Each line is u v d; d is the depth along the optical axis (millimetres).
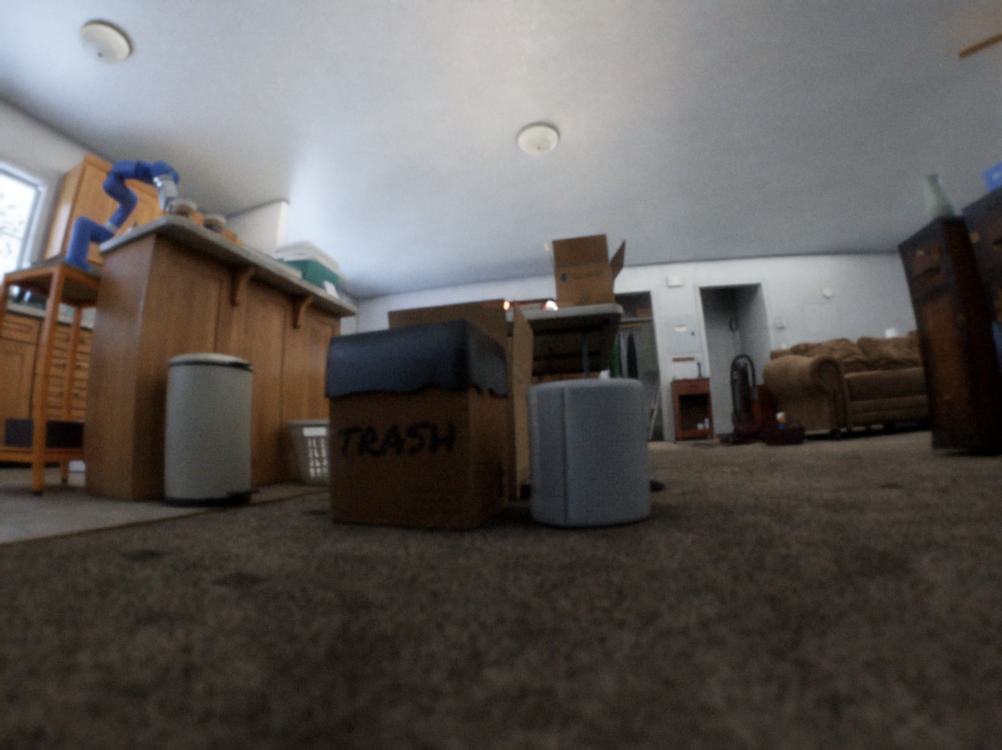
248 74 2094
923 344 1203
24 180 1960
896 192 3241
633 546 640
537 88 2450
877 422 2339
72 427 1139
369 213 3969
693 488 1176
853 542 487
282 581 500
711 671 266
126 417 1054
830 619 305
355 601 452
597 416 811
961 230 999
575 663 306
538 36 2033
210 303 1368
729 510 825
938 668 190
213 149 2714
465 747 215
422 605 446
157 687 237
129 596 386
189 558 559
